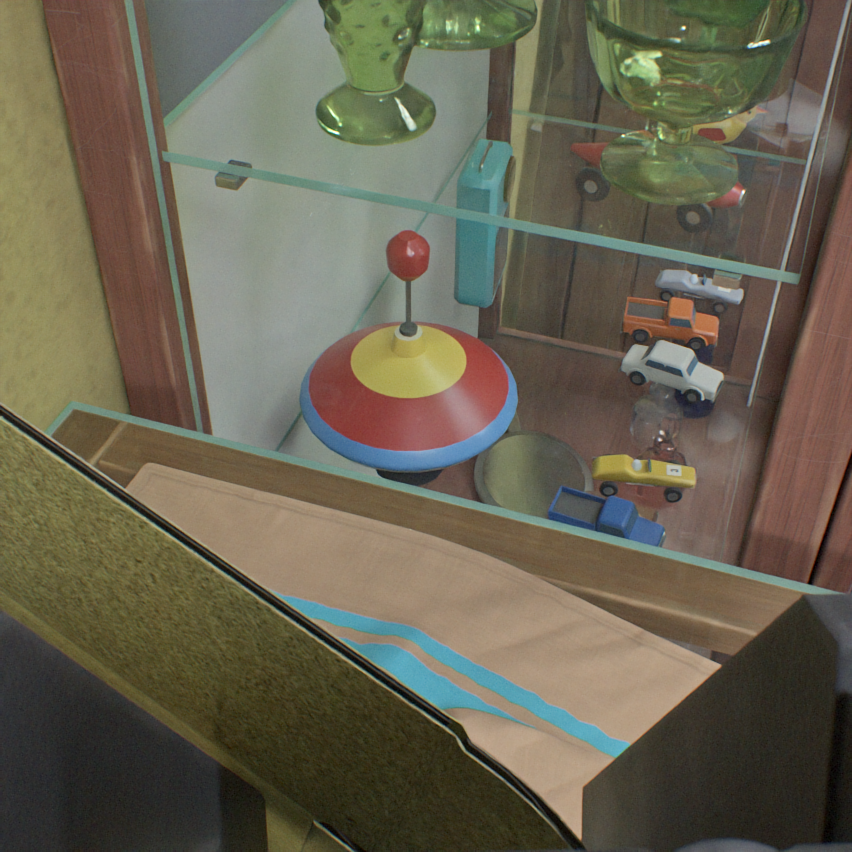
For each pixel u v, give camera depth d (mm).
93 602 120
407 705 103
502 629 506
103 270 614
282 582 523
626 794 105
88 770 67
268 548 537
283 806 132
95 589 118
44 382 610
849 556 579
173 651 118
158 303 617
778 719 59
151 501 558
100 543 112
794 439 542
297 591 519
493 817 107
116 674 127
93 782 68
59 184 583
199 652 115
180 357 650
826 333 501
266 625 106
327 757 115
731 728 68
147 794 80
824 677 52
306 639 105
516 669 491
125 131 551
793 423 536
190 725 126
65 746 63
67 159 585
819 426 533
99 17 516
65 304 612
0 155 535
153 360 646
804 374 518
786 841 58
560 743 450
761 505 574
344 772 115
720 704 70
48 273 591
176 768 90
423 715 103
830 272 482
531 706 478
